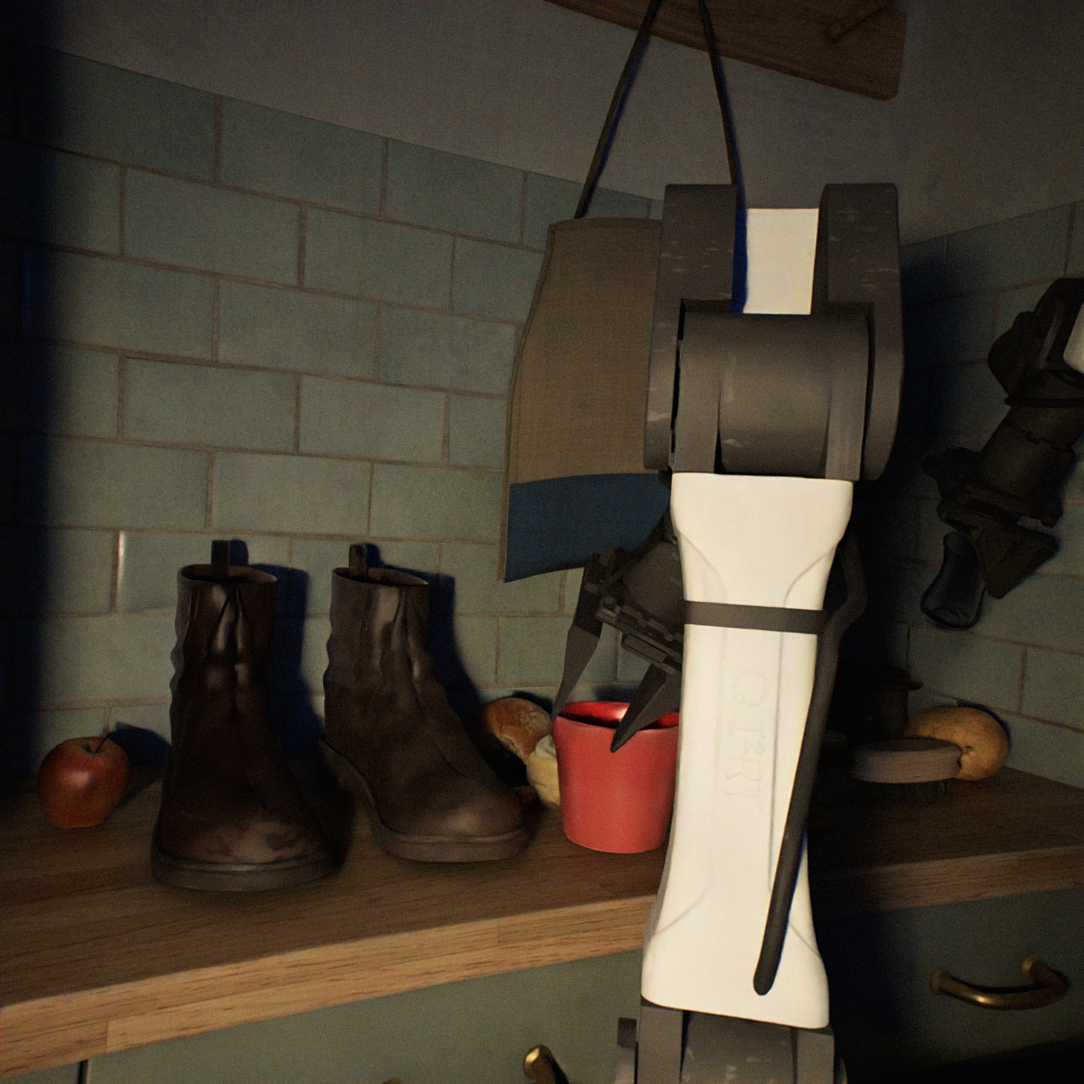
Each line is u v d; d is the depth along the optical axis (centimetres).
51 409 91.4
